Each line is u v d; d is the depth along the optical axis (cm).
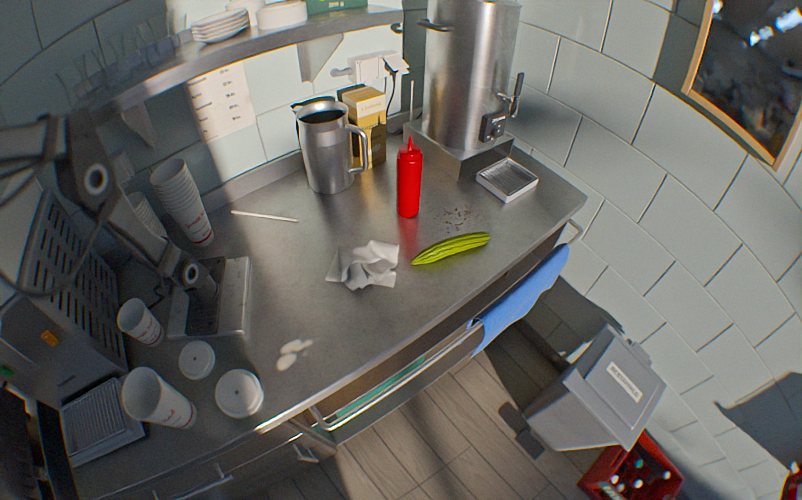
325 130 68.8
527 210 79.0
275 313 61.0
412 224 75.9
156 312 59.9
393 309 61.7
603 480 81.4
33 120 33.8
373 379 85.2
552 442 105.0
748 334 46.2
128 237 36.6
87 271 49.1
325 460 113.8
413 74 93.7
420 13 78.7
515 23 59.0
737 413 48.9
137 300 52.0
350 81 83.0
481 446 116.3
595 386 76.4
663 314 76.2
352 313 61.2
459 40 61.9
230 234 74.7
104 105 31.6
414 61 90.3
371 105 75.6
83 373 39.5
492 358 143.2
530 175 85.1
